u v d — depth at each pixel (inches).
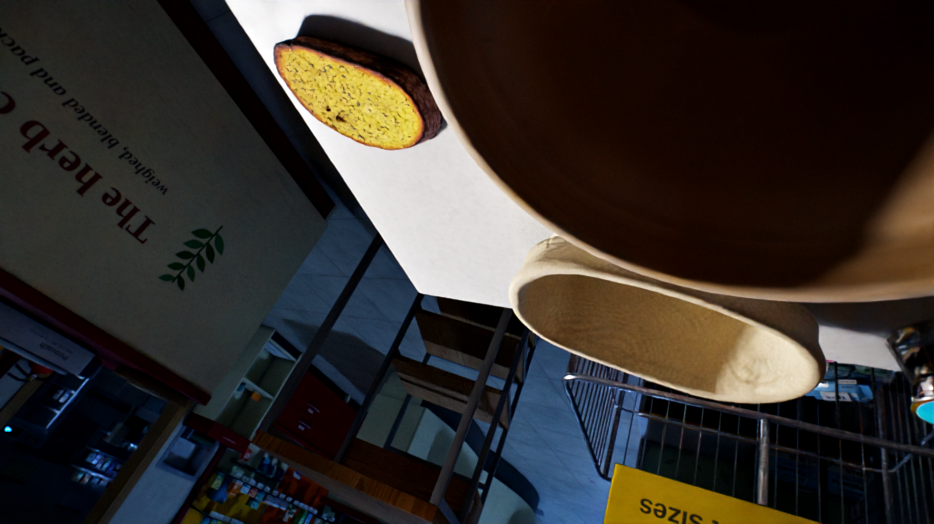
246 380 152.91
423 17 7.79
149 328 57.28
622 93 11.02
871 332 16.89
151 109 55.13
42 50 46.09
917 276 8.45
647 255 10.69
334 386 192.25
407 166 19.12
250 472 171.36
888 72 9.30
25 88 45.26
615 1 10.30
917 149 8.93
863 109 9.61
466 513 62.19
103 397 248.30
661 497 21.87
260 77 64.46
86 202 50.44
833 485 75.70
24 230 46.21
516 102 10.12
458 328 79.89
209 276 63.36
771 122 10.57
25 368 112.10
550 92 10.46
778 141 10.49
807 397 71.77
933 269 8.33
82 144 49.64
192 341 62.16
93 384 232.31
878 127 9.42
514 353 79.51
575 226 10.65
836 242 9.66
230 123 63.87
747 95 10.76
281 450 47.17
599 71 10.78
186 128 58.84
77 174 49.49
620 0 10.32
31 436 209.25
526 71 10.02
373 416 140.88
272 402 162.70
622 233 10.90
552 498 212.64
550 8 9.73
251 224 68.18
